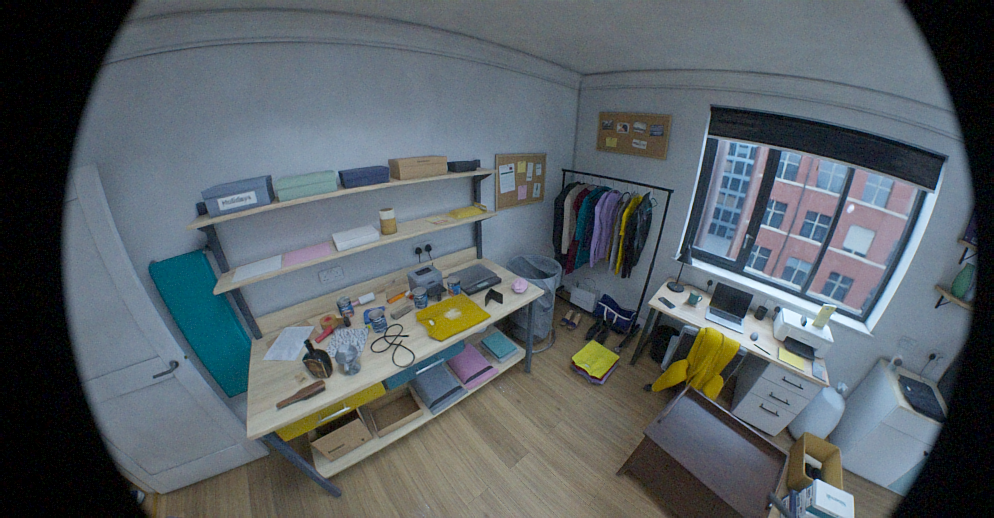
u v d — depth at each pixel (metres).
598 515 1.104
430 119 1.539
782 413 1.254
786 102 1.232
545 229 2.812
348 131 1.224
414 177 1.372
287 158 1.046
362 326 1.335
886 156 0.828
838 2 0.373
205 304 0.842
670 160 2.020
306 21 0.819
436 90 1.489
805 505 0.725
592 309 2.877
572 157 2.734
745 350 1.193
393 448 1.431
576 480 1.312
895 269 0.943
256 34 0.708
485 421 1.703
